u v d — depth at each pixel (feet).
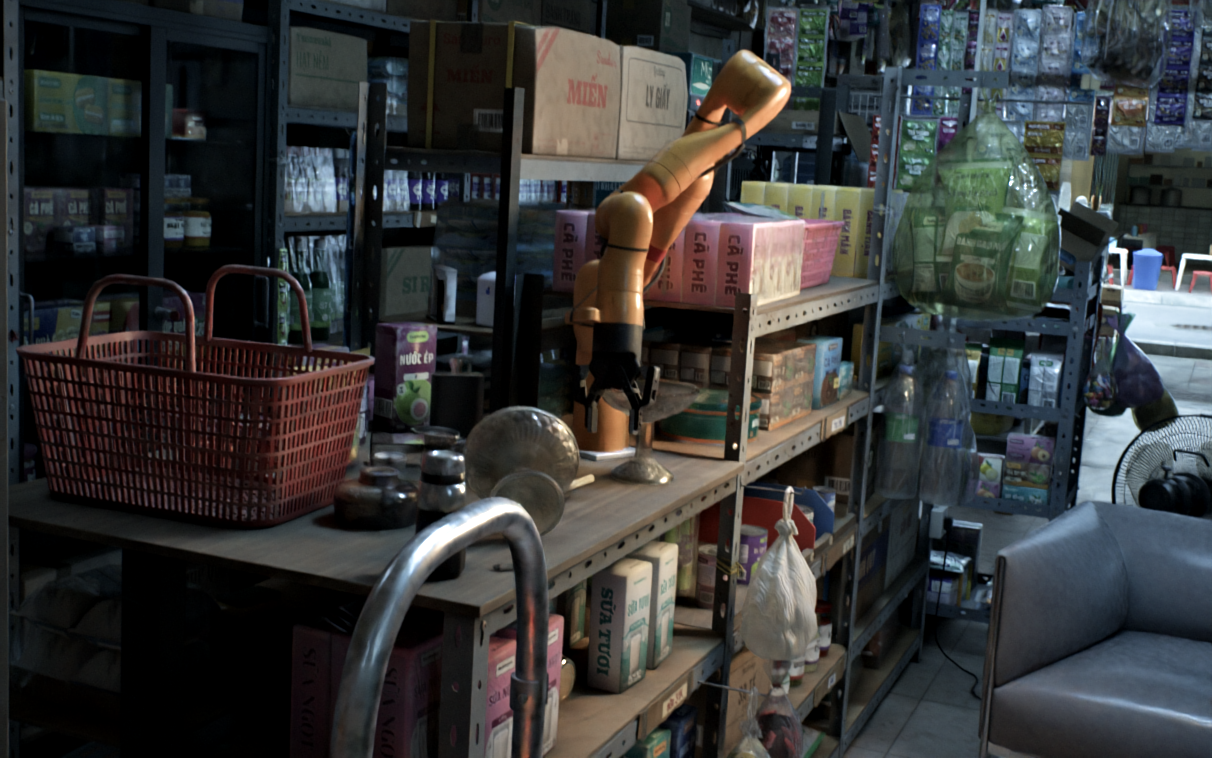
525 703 4.703
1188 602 10.942
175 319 11.683
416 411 8.631
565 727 7.035
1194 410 33.015
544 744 6.647
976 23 15.995
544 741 6.643
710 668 8.295
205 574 12.885
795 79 16.826
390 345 8.489
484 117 9.215
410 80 9.404
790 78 16.886
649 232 7.239
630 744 7.211
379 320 9.337
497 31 9.116
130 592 6.118
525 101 9.095
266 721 8.680
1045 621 10.198
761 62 7.569
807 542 10.333
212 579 12.988
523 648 4.696
